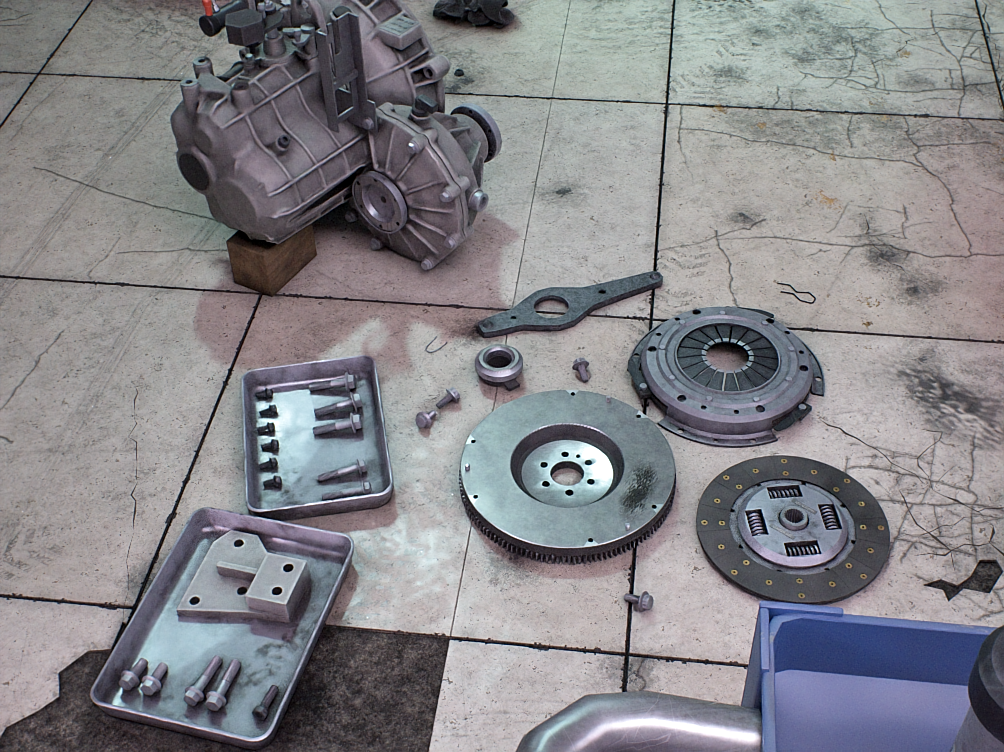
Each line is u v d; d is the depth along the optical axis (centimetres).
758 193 219.2
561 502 169.6
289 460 177.5
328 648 156.4
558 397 181.0
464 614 159.0
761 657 49.4
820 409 182.5
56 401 187.5
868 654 51.9
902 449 176.7
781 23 259.7
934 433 178.7
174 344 195.6
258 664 154.1
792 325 195.2
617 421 177.3
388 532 168.5
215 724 148.5
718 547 163.8
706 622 157.3
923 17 260.0
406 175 194.1
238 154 187.3
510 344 193.8
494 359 189.0
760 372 182.6
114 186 225.3
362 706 150.6
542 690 151.1
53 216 219.5
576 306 197.7
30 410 186.3
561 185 222.2
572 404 179.9
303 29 188.4
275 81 190.2
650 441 174.5
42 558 166.9
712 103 239.4
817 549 162.0
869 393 184.5
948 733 51.6
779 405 178.3
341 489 173.5
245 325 198.3
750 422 177.3
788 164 225.0
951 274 202.8
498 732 147.3
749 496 169.0
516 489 169.0
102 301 203.2
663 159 227.7
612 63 250.4
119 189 224.6
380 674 153.6
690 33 257.8
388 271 206.8
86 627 159.0
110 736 148.6
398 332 196.3
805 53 251.3
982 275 202.5
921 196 217.5
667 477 169.9
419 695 151.5
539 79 246.9
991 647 39.6
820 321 195.7
